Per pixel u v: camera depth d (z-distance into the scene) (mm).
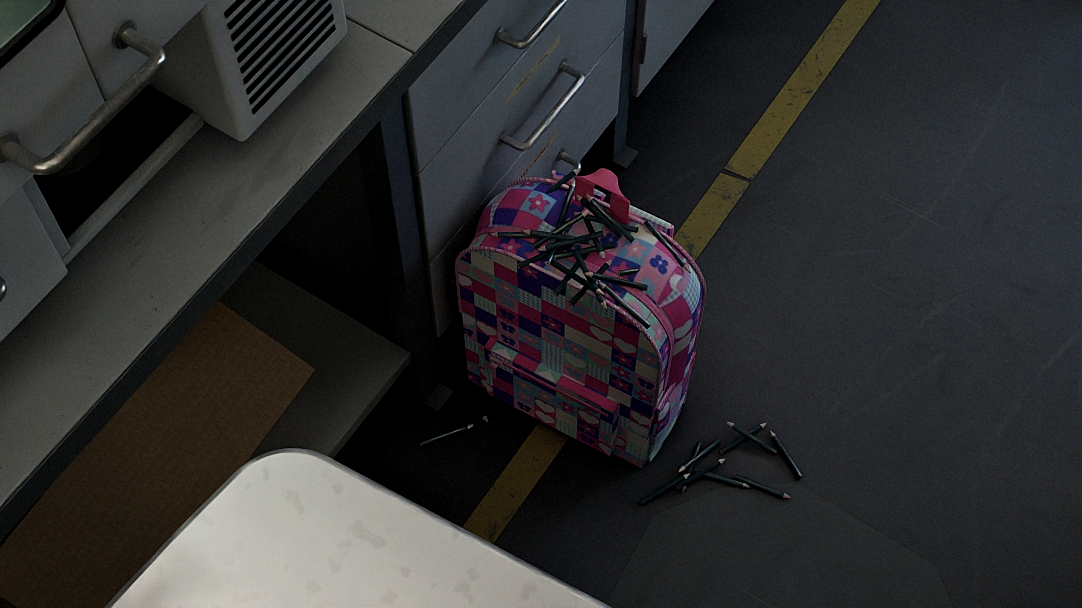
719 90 2357
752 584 1920
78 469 1583
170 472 1612
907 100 2347
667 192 2251
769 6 2451
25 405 1166
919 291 2158
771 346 2109
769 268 2179
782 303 2147
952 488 1993
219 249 1244
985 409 2057
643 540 1952
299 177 1285
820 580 1923
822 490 1991
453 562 918
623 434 1948
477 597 906
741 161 2281
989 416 2051
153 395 1635
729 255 2191
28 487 1139
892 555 1942
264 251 2192
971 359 2099
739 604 1906
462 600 905
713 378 2081
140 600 905
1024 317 2135
